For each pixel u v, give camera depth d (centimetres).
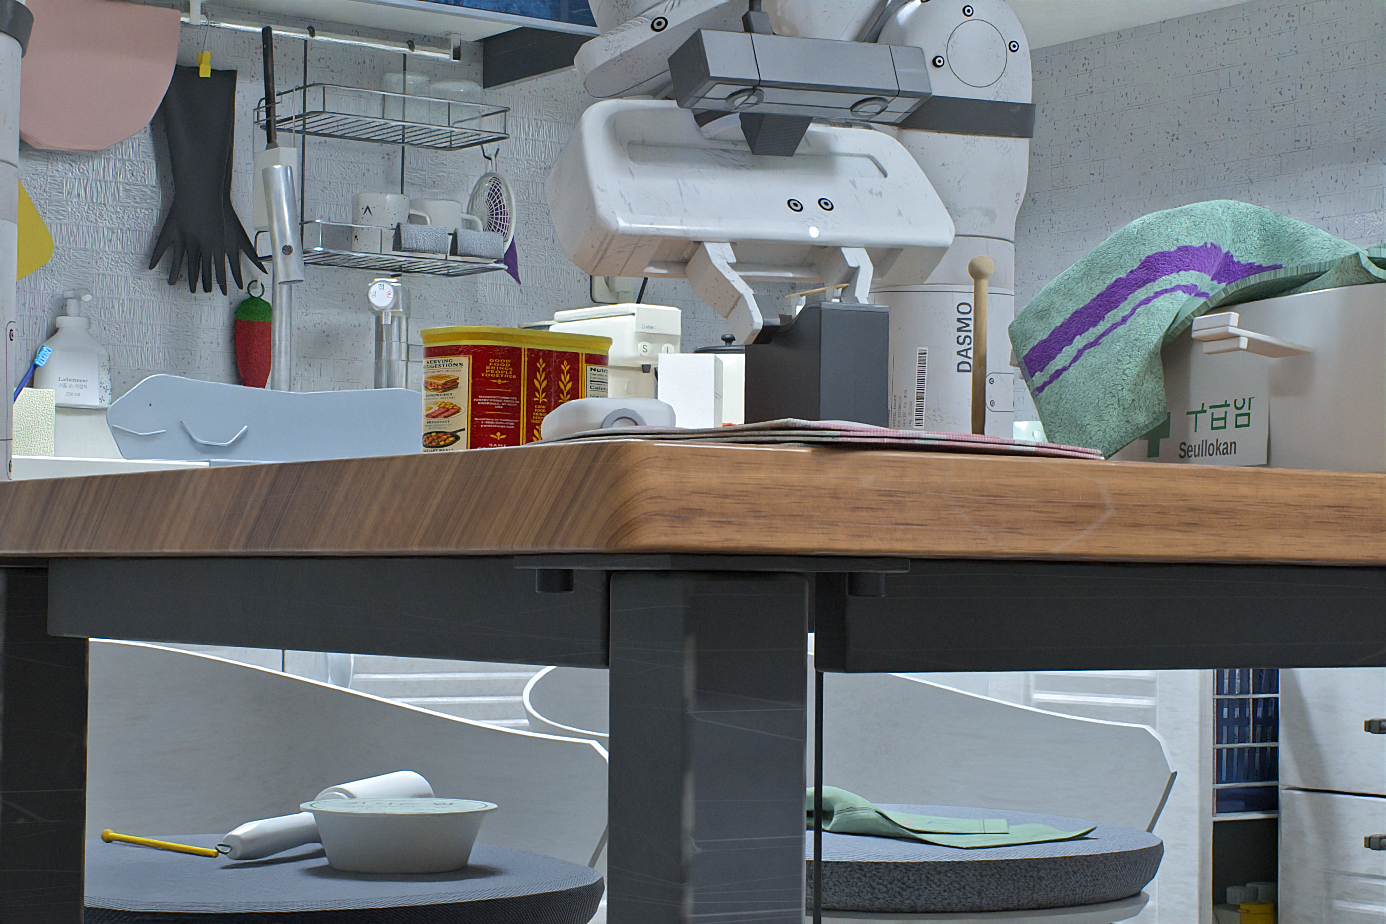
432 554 103.0
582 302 419.1
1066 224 392.0
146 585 129.4
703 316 432.2
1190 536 91.9
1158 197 377.3
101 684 216.6
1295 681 278.7
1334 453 109.4
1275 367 113.2
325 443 334.4
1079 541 89.2
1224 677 294.1
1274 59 360.9
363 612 111.1
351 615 111.9
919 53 128.9
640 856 90.9
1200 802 274.0
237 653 320.9
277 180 353.1
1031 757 249.1
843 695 258.0
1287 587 106.4
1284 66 359.4
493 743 214.9
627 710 91.8
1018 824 230.8
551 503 82.8
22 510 119.4
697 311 431.6
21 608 141.8
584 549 81.5
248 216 386.9
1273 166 360.4
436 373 137.0
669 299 428.5
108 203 374.8
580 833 202.5
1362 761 271.3
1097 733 243.3
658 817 90.1
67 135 365.8
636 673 91.4
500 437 135.9
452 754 217.4
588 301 419.7
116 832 212.4
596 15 136.6
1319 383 110.2
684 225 124.9
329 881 181.5
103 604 133.7
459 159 407.2
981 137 170.8
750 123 128.4
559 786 207.4
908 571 91.2
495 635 102.2
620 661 92.3
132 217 376.7
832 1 174.8
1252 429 114.7
